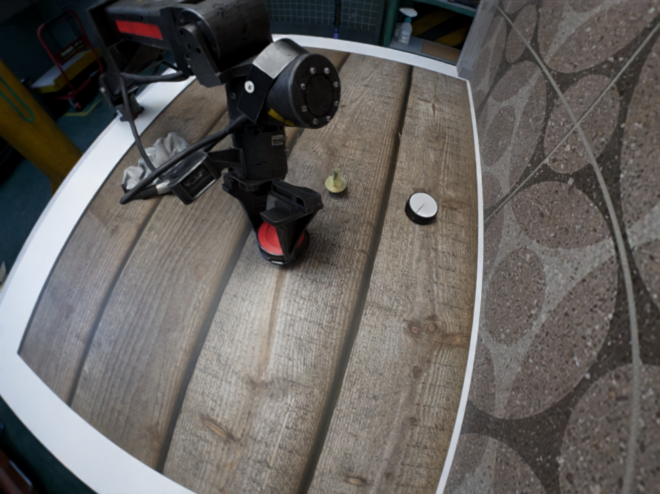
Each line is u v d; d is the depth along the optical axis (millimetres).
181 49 159
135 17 161
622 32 110
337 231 373
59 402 238
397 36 1369
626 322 109
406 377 292
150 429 244
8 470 487
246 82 170
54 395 240
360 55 616
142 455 227
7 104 570
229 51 163
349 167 426
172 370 281
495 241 340
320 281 342
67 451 208
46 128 821
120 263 338
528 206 271
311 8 1419
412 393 283
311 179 412
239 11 146
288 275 343
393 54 637
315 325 317
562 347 164
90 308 304
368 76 562
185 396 269
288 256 305
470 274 352
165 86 555
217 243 359
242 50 175
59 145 932
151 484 213
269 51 154
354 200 397
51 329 281
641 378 84
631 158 121
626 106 122
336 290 337
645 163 108
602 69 143
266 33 178
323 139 453
